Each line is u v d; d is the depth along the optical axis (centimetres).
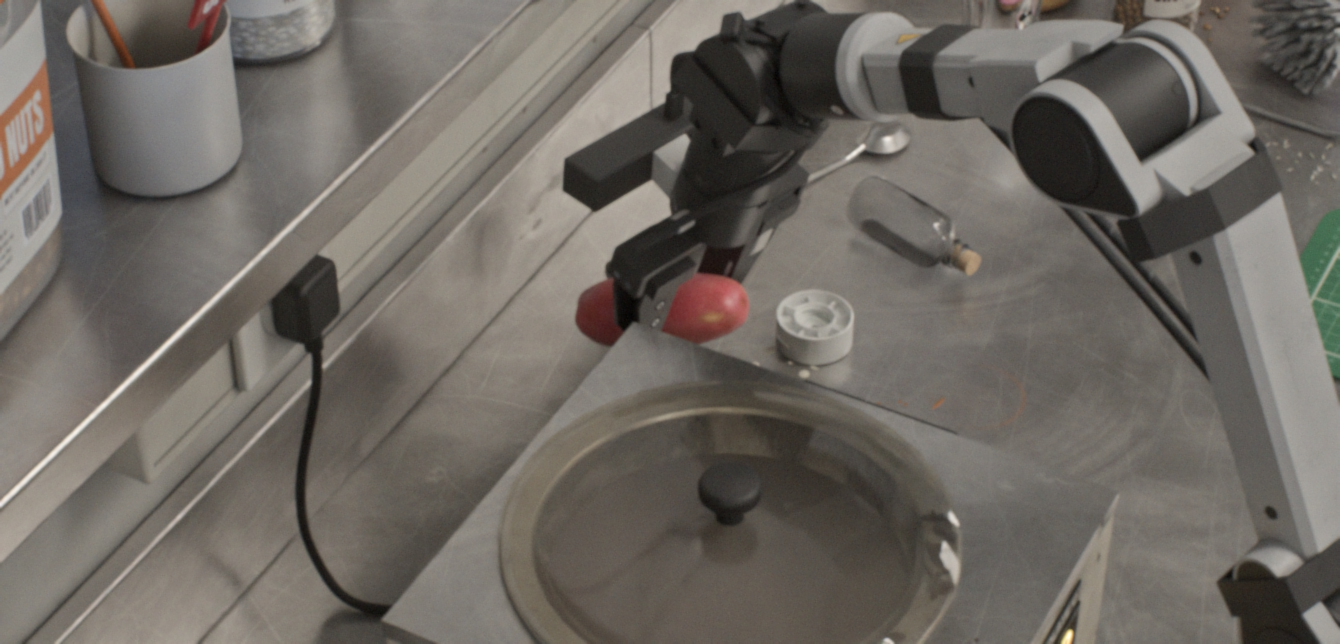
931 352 172.3
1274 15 195.1
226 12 101.8
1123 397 168.7
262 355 142.0
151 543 145.2
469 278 170.1
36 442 92.2
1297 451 129.1
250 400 153.4
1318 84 193.4
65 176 104.2
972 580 137.5
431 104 108.6
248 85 108.9
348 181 104.4
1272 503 130.6
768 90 145.8
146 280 99.1
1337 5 190.1
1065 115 126.6
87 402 93.8
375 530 160.1
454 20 112.5
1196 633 152.9
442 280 166.8
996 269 178.9
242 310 100.1
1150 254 126.1
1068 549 139.2
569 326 174.7
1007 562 138.5
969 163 188.2
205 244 100.8
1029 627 134.9
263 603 155.5
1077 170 127.5
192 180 102.7
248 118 107.1
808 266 179.3
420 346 166.8
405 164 108.2
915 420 147.1
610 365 151.0
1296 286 128.5
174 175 102.2
